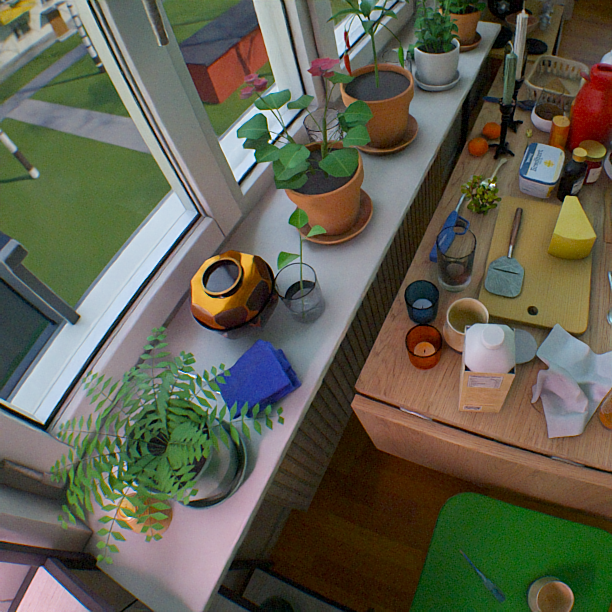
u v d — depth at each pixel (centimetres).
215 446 44.3
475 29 125.9
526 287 85.7
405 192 90.9
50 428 50.2
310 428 99.2
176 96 60.3
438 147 101.1
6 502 38.2
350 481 128.2
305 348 69.3
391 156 98.4
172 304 69.8
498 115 124.9
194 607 43.7
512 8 186.3
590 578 72.9
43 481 46.7
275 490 87.1
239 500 53.7
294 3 84.4
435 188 159.8
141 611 60.2
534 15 197.0
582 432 66.6
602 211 99.6
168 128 60.5
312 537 116.7
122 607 53.7
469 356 57.1
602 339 78.9
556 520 81.7
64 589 35.7
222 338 70.8
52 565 37.5
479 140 112.2
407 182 92.8
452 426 138.7
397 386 75.7
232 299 62.8
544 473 68.2
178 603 43.9
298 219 68.8
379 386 75.8
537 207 99.2
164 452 46.6
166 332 71.7
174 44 59.2
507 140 117.5
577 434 66.2
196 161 68.1
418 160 97.1
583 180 98.6
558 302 83.1
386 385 75.9
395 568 110.4
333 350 69.3
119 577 45.2
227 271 65.7
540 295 84.3
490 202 98.5
